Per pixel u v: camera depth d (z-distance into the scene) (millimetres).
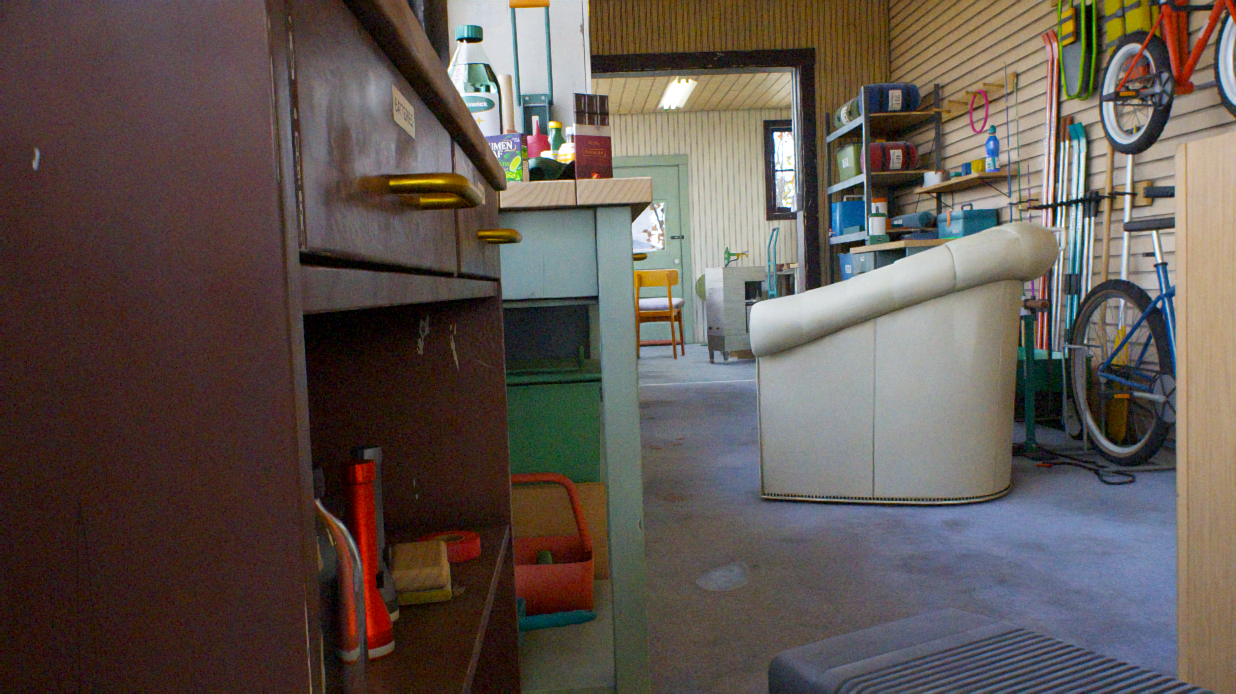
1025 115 4869
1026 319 3716
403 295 546
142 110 305
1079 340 3738
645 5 6755
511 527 1249
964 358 2949
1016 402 4009
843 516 2922
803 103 6824
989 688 489
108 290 308
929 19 6071
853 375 3024
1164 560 2356
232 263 309
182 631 316
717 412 5373
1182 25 3554
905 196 6659
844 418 3043
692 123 11379
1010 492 3145
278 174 308
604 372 1410
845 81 6842
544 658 1567
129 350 309
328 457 1234
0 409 309
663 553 2601
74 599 314
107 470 311
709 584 2313
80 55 303
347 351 1227
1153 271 3861
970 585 2229
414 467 1239
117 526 313
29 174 305
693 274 11488
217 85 305
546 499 1998
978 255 2867
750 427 4775
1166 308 3172
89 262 307
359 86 429
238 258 309
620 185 1374
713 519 2949
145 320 309
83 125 305
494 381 1236
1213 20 2997
